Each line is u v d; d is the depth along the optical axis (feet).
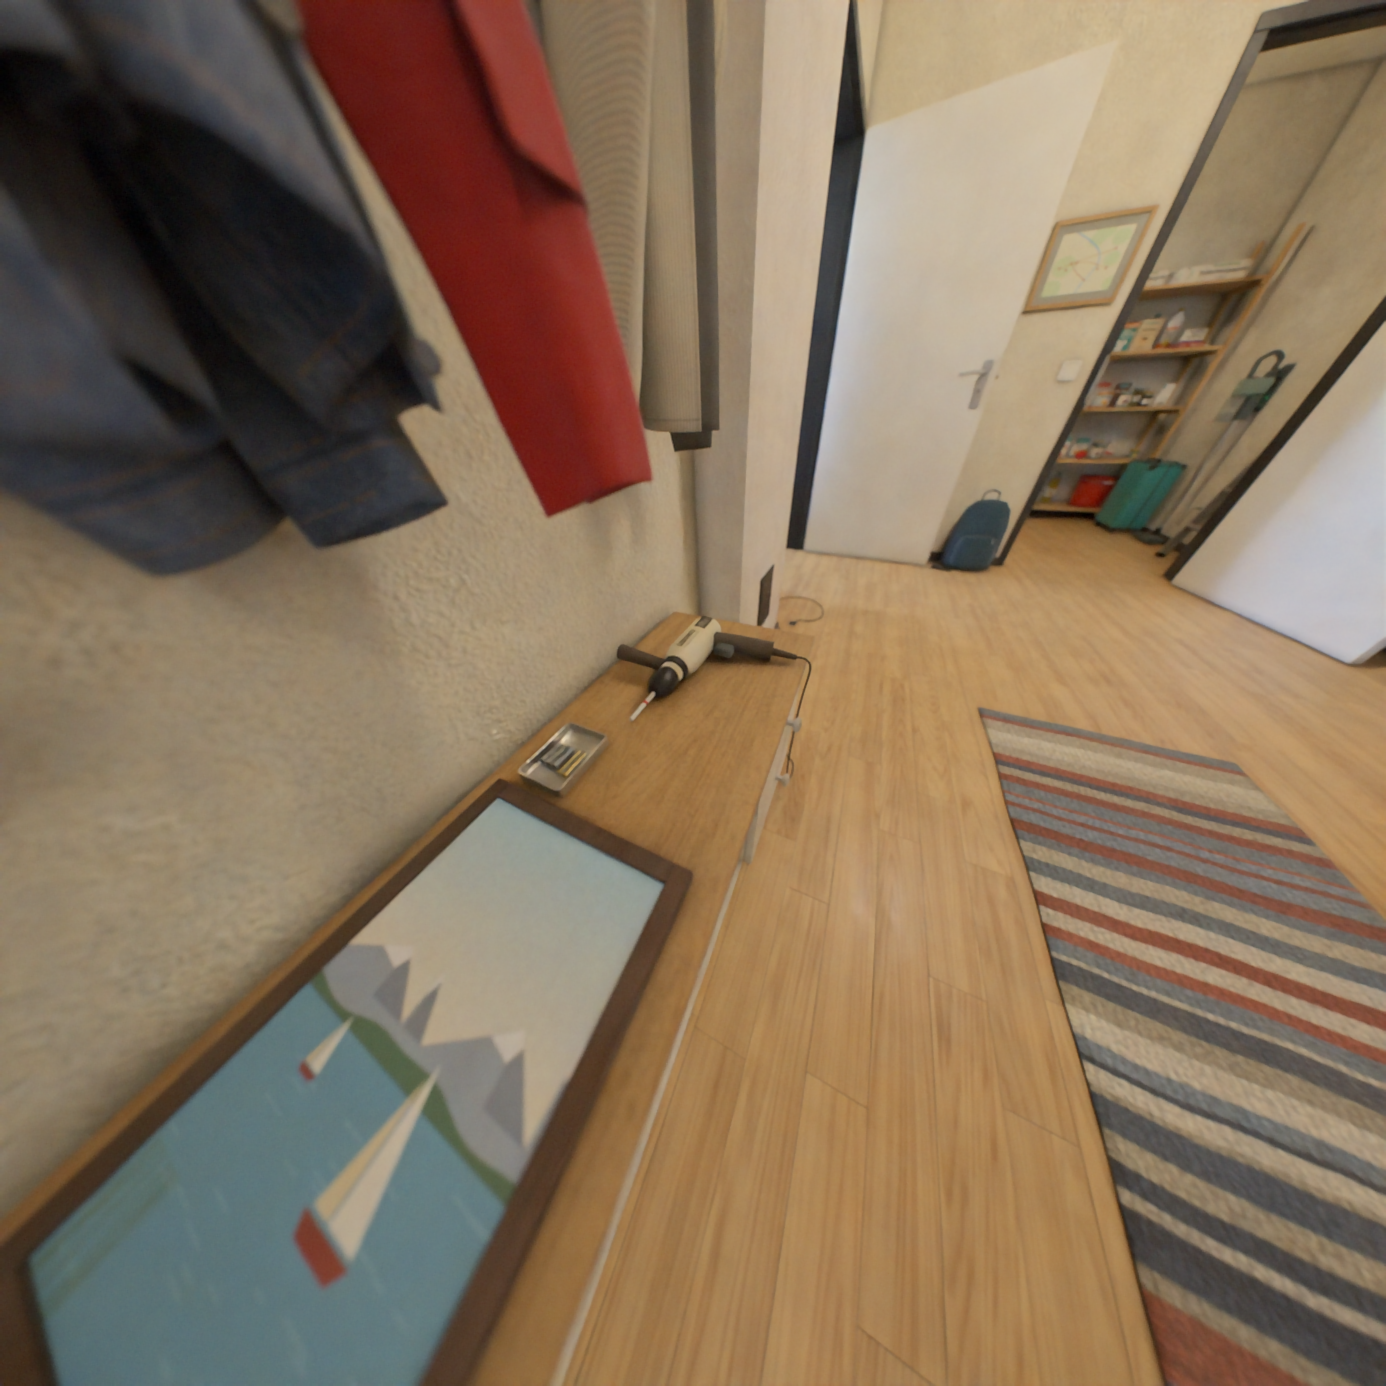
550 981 0.934
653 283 1.358
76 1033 0.729
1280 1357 1.106
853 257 5.743
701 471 2.733
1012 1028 1.850
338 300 0.608
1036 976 2.021
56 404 0.359
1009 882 2.445
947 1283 1.283
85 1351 0.529
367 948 1.007
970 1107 1.637
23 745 0.615
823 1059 1.792
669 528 2.615
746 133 1.675
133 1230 0.627
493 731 1.588
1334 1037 1.725
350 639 1.035
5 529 0.559
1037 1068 1.726
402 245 0.929
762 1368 1.176
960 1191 1.450
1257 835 2.596
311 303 0.590
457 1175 0.682
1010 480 6.753
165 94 0.339
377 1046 0.838
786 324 2.648
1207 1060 1.698
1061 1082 1.683
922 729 3.696
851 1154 1.544
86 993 0.732
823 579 7.332
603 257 1.264
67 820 0.672
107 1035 0.769
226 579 0.795
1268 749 3.281
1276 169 6.821
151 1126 0.723
